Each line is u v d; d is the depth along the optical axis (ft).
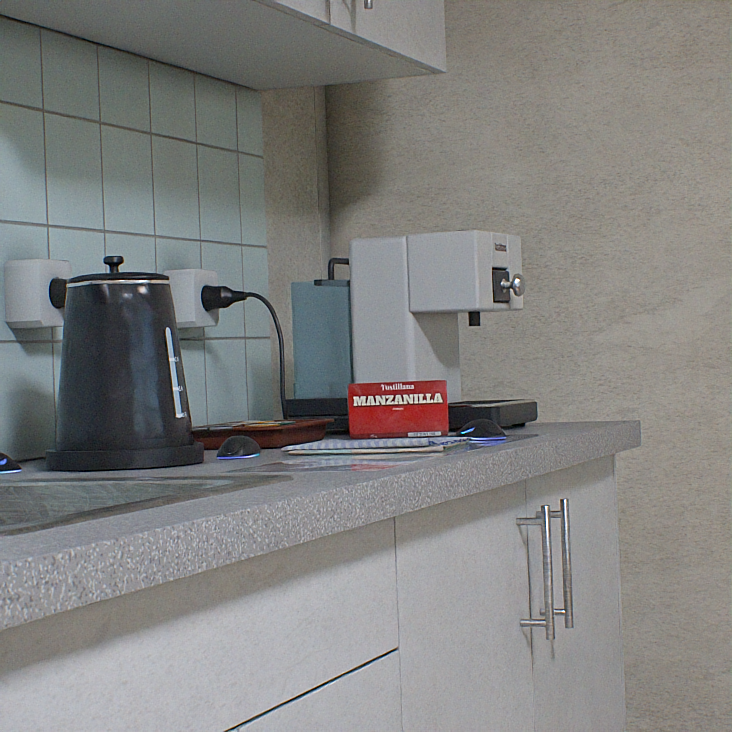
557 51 10.351
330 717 5.580
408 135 10.673
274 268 10.061
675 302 10.138
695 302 10.099
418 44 9.125
